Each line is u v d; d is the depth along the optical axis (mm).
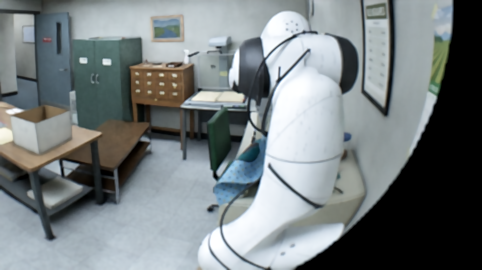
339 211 505
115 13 4275
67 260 1106
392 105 531
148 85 3382
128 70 3592
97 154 2006
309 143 229
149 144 3011
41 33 4901
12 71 6009
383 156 474
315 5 2276
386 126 538
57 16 4699
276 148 261
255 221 233
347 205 495
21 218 1548
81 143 1827
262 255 193
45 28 4849
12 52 6091
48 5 5114
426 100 281
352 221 405
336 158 215
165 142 3362
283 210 212
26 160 1467
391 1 597
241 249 213
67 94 4454
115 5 4287
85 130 2107
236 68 387
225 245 236
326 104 241
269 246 200
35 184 1397
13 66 6059
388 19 626
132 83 3517
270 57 350
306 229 209
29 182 1915
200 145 3168
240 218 270
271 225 210
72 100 4178
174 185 2242
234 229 253
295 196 211
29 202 1593
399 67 525
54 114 2012
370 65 795
